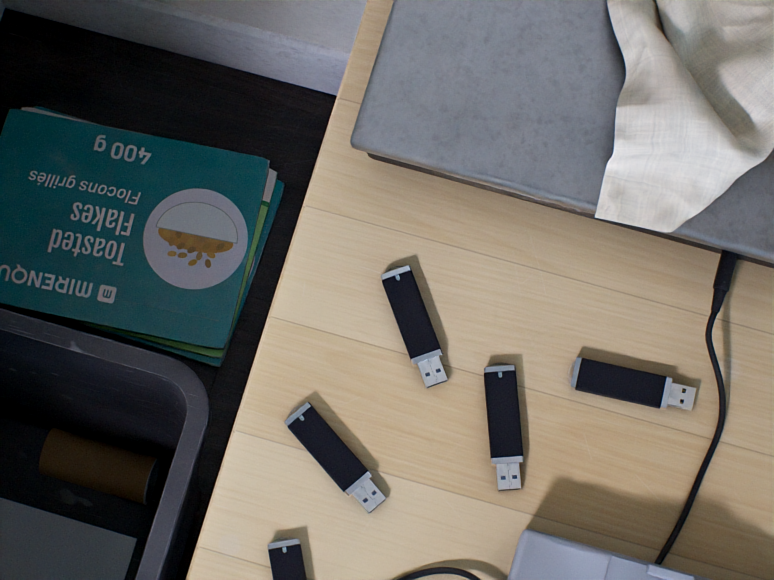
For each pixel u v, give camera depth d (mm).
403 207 1086
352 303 1073
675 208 1031
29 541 1800
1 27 1933
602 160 1042
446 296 1073
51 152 1875
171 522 1476
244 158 1870
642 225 1032
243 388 1838
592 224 1081
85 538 1800
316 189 1089
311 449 1045
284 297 1074
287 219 1879
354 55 1109
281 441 1054
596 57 1057
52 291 1841
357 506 1045
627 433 1052
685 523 1039
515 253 1078
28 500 1811
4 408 1797
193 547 1802
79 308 1836
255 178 1864
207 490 1815
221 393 1837
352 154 1094
